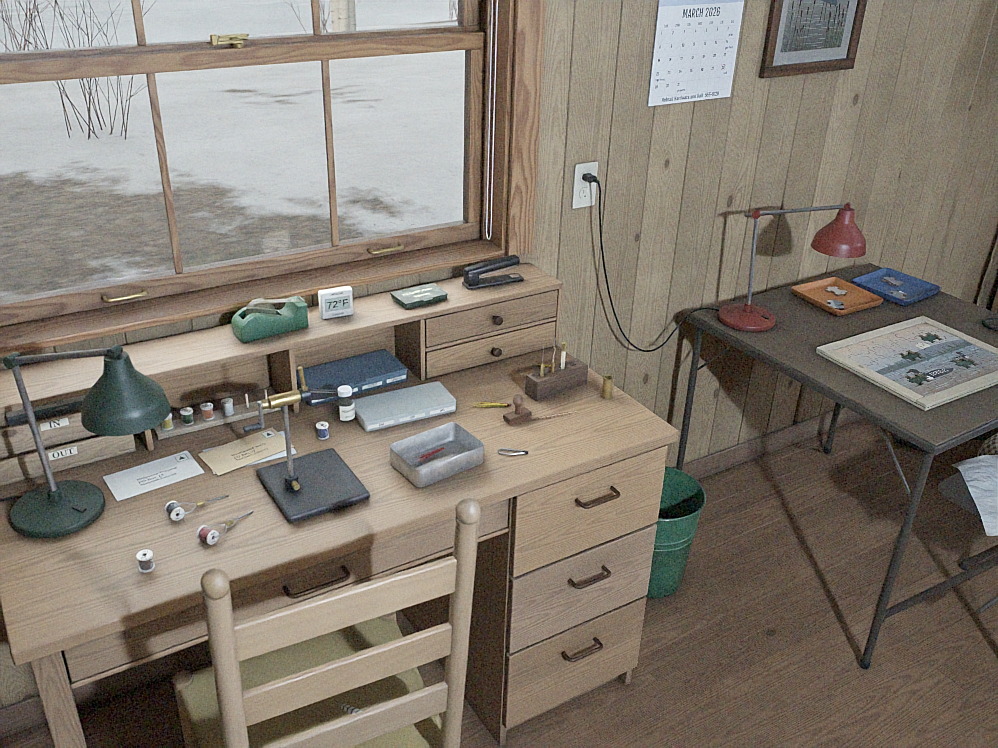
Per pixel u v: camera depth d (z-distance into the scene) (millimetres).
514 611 1960
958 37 2878
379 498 1743
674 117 2420
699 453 3107
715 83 2437
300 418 1984
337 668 1348
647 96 2344
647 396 2843
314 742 1417
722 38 2384
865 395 2244
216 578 1147
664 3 2243
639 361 2756
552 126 2233
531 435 1951
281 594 1631
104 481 1765
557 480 1849
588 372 2201
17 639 1407
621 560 2081
